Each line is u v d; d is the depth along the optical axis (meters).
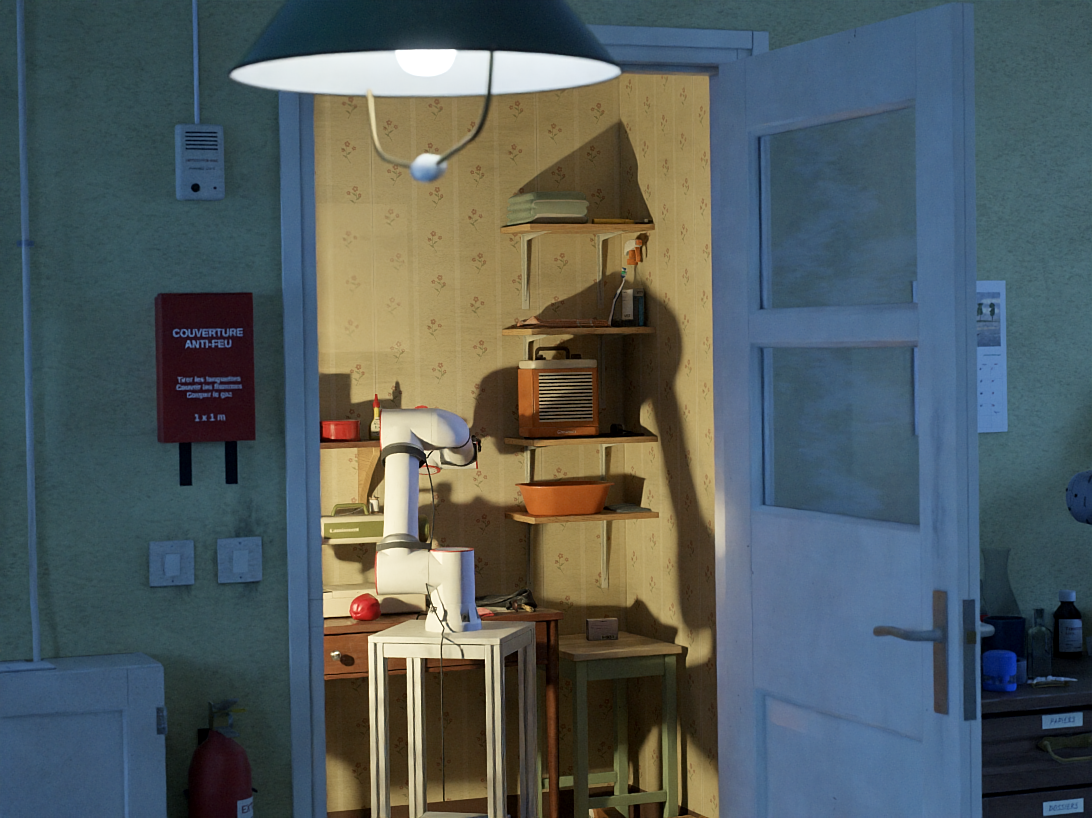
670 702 6.795
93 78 3.914
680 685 6.865
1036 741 4.128
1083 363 4.659
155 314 3.955
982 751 4.087
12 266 3.872
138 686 3.782
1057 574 4.648
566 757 7.156
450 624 6.039
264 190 4.028
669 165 6.842
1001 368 4.583
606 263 7.168
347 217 6.857
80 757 3.756
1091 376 4.667
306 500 4.069
